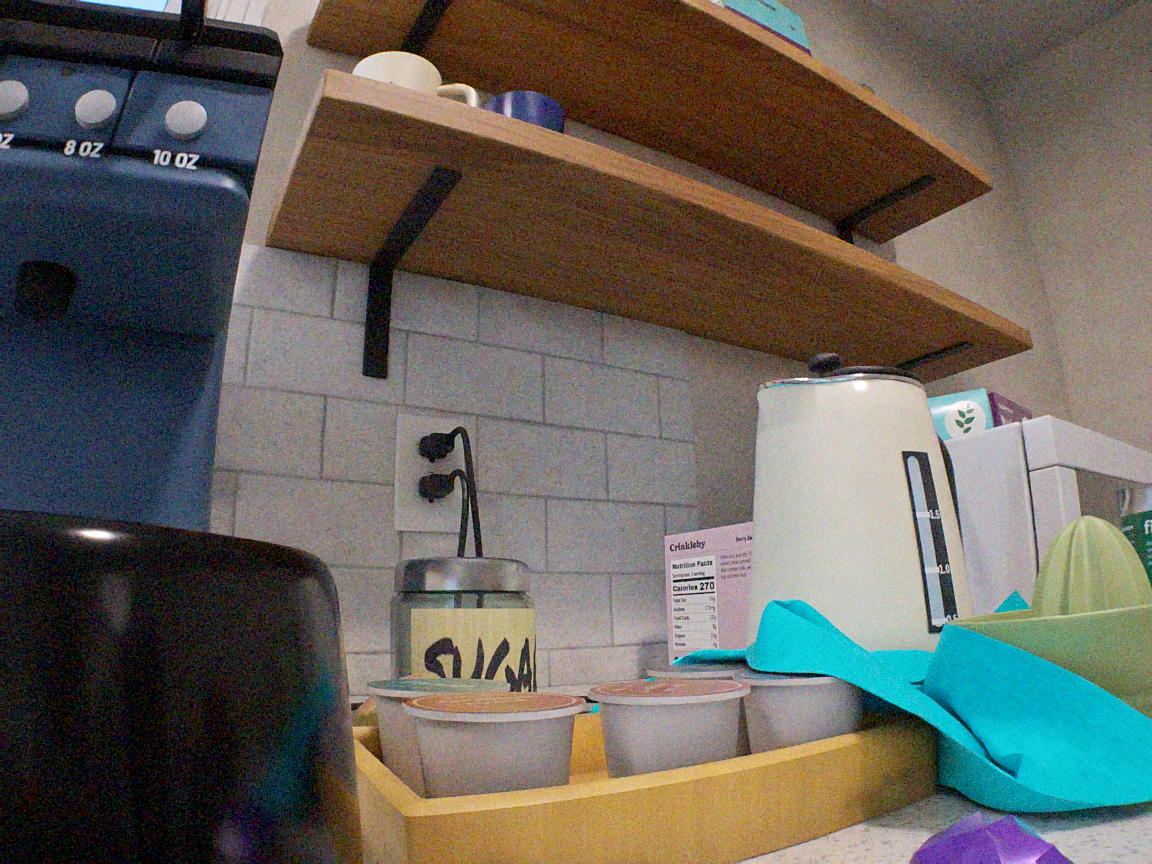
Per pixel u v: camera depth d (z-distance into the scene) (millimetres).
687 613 693
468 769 172
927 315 849
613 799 168
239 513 596
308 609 91
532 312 795
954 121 1601
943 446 529
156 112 221
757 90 837
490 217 632
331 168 541
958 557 409
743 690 205
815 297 806
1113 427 1480
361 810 191
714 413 918
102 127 210
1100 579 250
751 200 1056
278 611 84
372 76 562
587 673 736
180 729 66
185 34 224
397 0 674
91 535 65
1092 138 1518
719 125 912
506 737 173
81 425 296
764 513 454
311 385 653
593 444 800
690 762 196
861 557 397
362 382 679
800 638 250
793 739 223
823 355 478
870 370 432
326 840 83
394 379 697
